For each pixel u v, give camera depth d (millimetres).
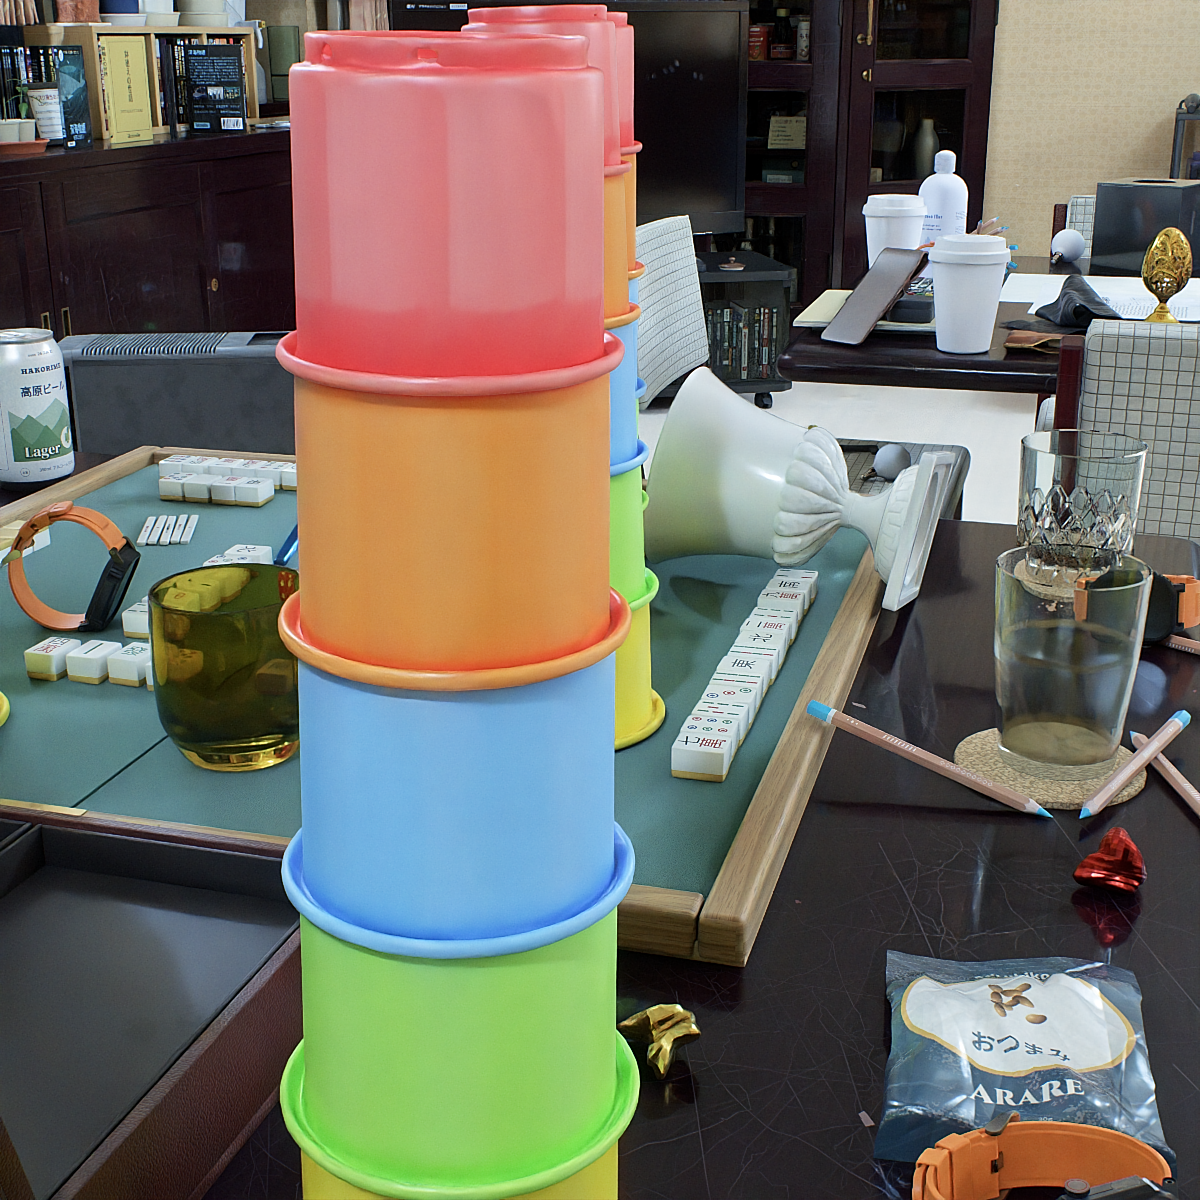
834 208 4904
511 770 383
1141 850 734
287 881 416
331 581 378
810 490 999
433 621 370
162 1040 550
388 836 388
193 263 3565
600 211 368
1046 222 5105
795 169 5001
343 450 364
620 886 416
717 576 1072
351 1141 421
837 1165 531
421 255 344
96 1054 542
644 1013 577
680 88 4251
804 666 919
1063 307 2031
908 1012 586
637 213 4312
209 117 3713
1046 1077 542
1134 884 690
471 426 356
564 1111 422
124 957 600
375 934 392
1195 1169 528
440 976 397
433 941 390
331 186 348
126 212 3302
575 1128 427
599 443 381
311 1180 440
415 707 376
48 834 661
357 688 380
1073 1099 526
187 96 3707
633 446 789
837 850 736
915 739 851
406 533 364
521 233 347
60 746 821
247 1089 541
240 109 3694
